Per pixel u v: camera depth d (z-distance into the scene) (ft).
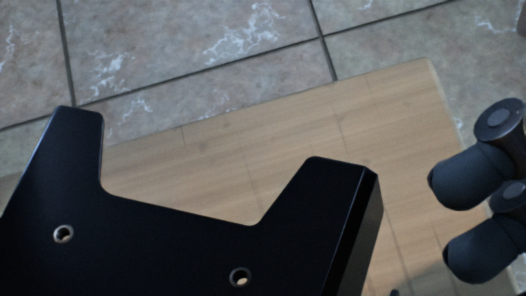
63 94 5.167
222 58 5.122
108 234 1.058
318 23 5.140
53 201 1.088
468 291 1.315
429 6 5.091
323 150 1.452
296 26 5.149
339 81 1.507
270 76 5.024
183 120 4.975
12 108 5.175
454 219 1.368
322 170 1.056
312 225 1.027
